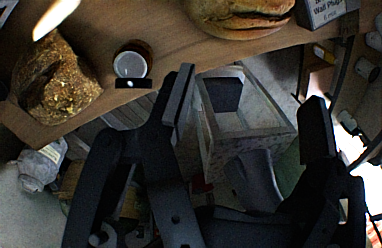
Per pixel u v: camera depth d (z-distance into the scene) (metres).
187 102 0.076
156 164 0.052
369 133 0.752
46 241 0.582
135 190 1.186
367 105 0.724
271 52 1.069
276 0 0.108
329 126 0.059
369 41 0.403
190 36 0.205
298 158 1.858
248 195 0.518
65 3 0.133
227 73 0.967
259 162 0.556
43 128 0.297
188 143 1.847
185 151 1.967
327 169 0.052
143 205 1.825
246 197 0.522
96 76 0.220
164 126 0.058
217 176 0.737
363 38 0.426
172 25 0.190
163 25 0.188
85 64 0.189
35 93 0.151
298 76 1.160
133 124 0.911
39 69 0.133
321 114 0.062
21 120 0.264
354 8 0.130
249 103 1.467
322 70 0.976
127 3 0.157
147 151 0.054
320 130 0.061
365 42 0.436
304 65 1.031
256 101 1.454
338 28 0.178
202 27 0.160
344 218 1.127
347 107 0.827
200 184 2.342
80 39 0.179
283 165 1.908
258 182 0.520
